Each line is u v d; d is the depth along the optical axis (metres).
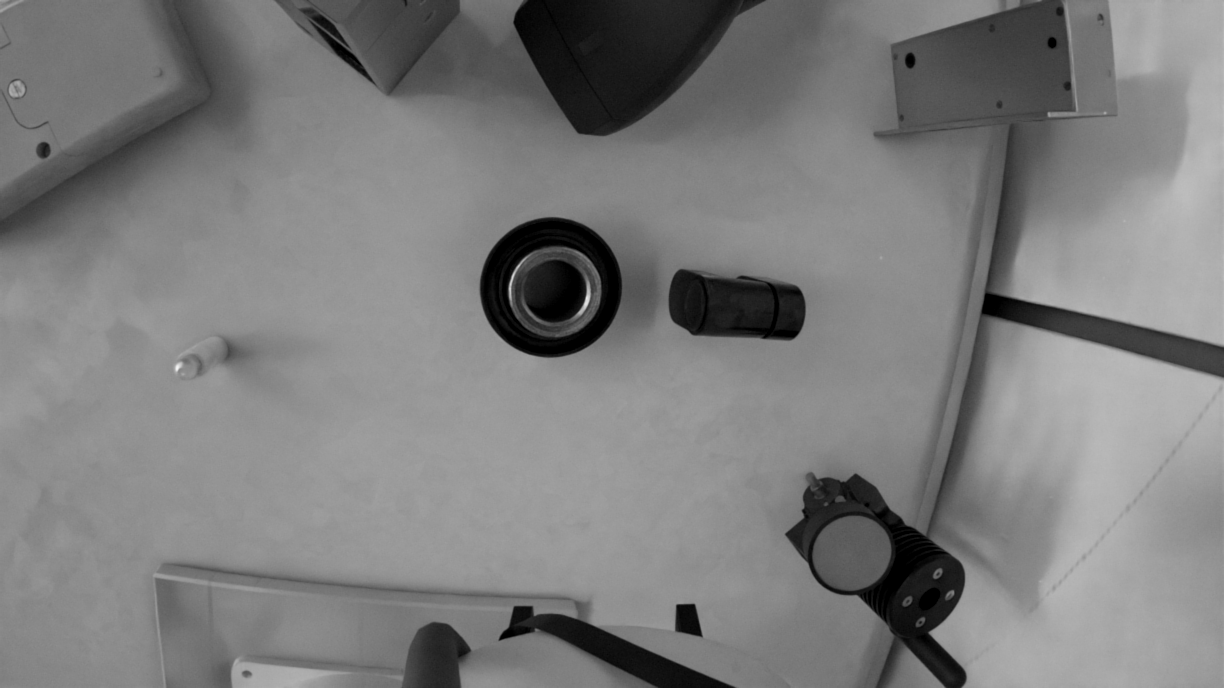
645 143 0.268
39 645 0.244
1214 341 0.216
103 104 0.187
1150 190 0.248
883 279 0.312
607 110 0.223
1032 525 0.307
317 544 0.270
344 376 0.258
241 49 0.220
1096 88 0.195
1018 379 0.328
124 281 0.226
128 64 0.187
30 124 0.180
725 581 0.328
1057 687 0.270
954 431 0.349
